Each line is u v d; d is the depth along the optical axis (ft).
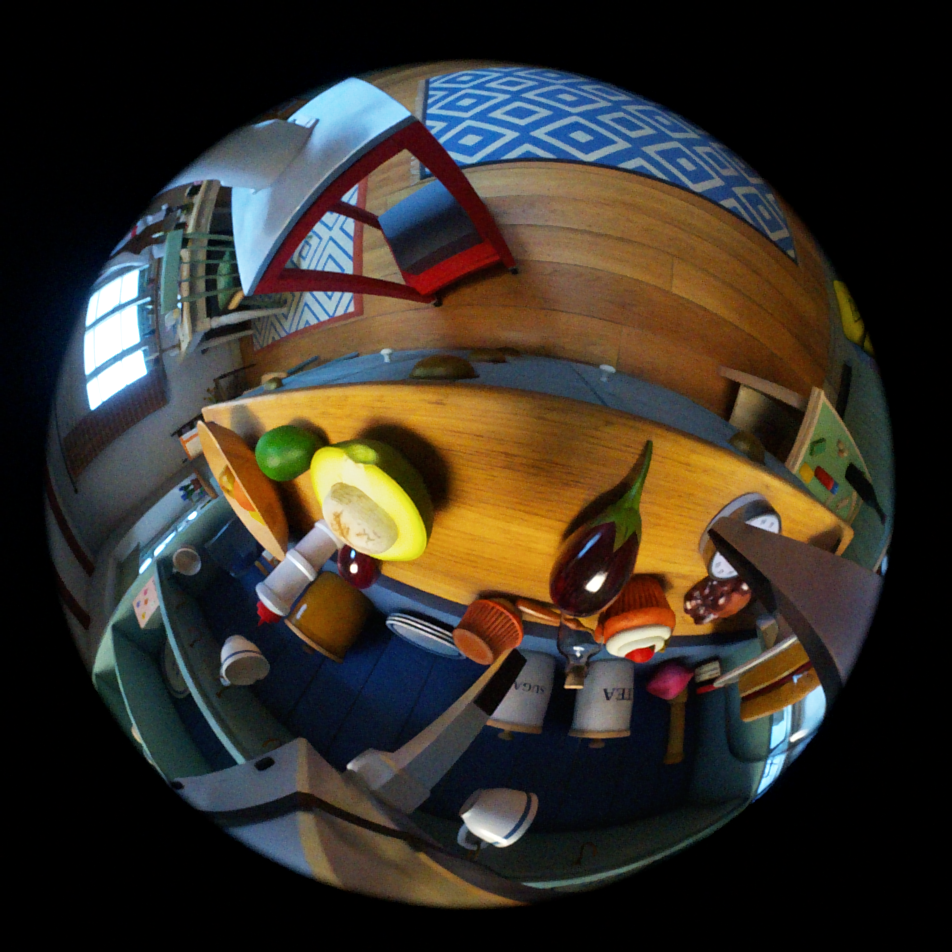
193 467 3.257
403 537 0.474
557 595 0.428
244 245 0.360
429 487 0.597
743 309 0.916
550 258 1.816
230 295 1.534
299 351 3.717
